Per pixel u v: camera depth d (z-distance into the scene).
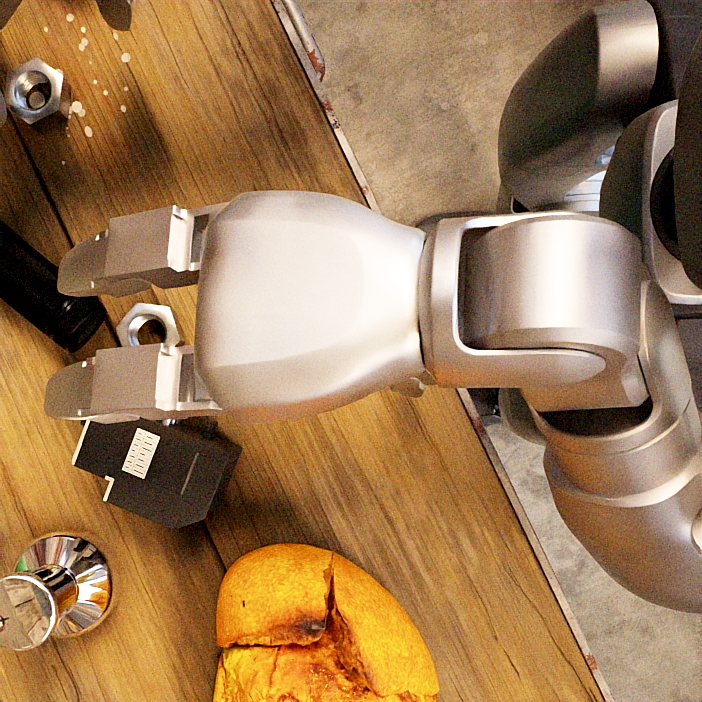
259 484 0.485
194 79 0.478
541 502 1.328
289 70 0.470
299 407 0.334
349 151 0.470
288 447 0.482
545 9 1.286
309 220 0.331
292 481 0.483
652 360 0.331
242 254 0.338
